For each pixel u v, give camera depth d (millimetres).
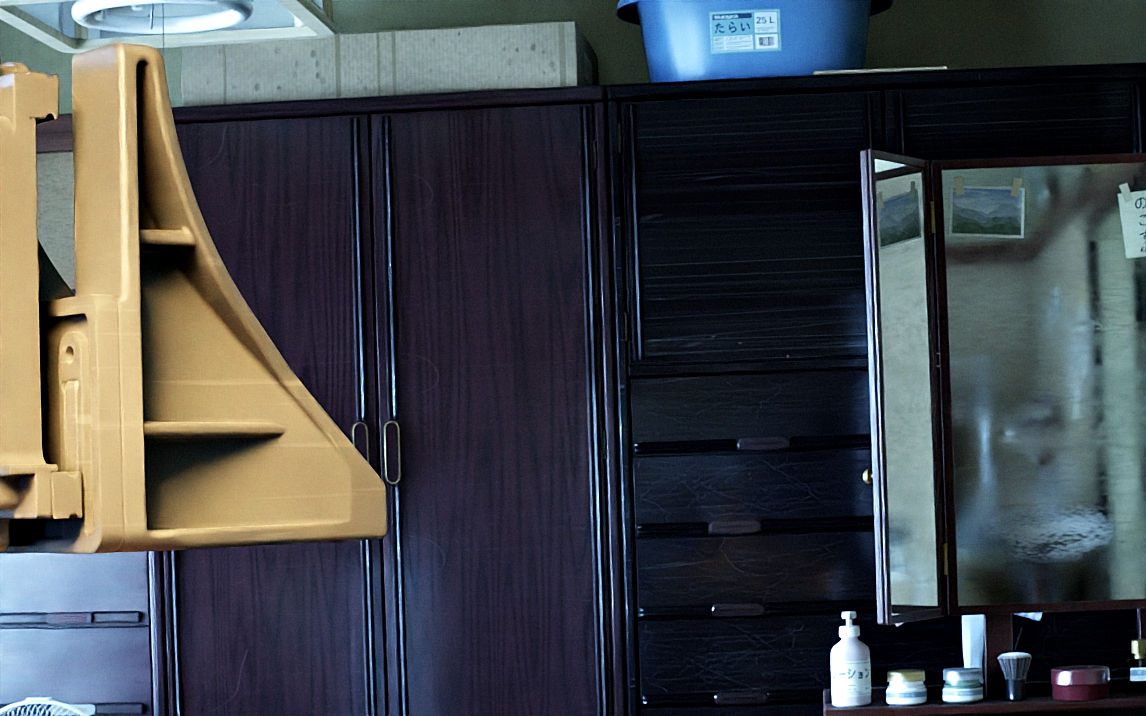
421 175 4832
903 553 3452
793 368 4741
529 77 4858
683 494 4754
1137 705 3456
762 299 4755
